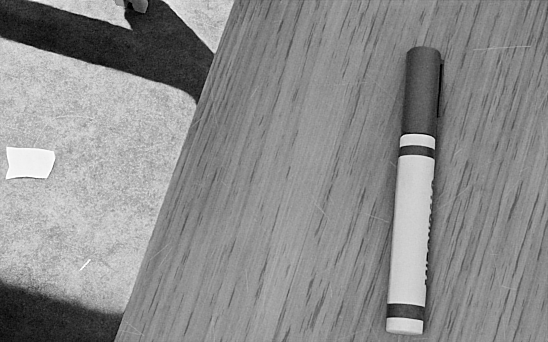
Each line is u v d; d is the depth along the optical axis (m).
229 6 1.496
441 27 0.534
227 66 0.529
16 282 1.404
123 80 1.470
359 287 0.503
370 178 0.516
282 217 0.511
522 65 0.529
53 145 1.448
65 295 1.400
